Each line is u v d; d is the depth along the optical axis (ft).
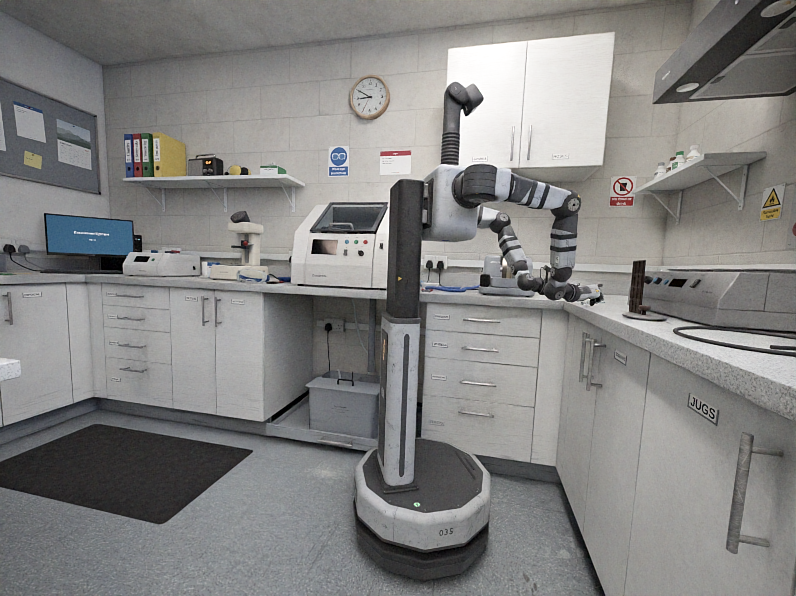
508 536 4.311
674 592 2.137
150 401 6.818
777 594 1.447
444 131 3.886
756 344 2.152
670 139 6.198
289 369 7.077
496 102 5.812
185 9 6.672
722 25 3.009
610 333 3.375
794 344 2.200
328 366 8.128
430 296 5.277
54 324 6.410
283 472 5.444
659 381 2.441
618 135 6.371
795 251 3.715
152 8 6.684
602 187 6.507
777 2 2.597
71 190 8.270
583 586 3.669
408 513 3.545
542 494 5.144
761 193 4.214
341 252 5.658
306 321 7.664
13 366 1.698
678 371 2.223
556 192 3.382
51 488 4.844
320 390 6.159
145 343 6.713
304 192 7.859
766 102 4.227
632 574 2.672
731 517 1.527
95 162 8.702
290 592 3.480
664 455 2.326
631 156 6.356
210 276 6.738
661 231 6.359
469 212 3.627
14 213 7.298
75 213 8.377
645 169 6.326
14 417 5.936
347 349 7.979
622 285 6.528
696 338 2.187
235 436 6.499
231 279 6.605
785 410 1.345
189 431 6.627
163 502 4.639
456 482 4.069
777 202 3.965
